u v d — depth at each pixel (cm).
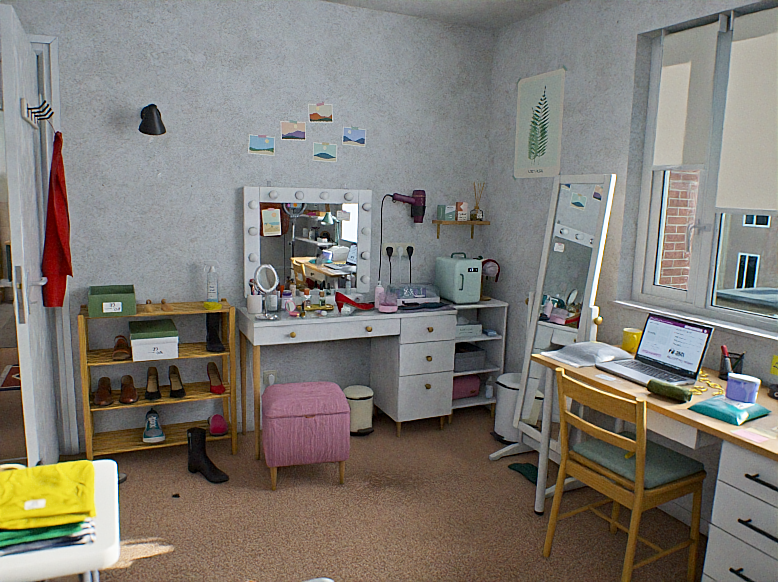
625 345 265.2
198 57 306.5
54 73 278.0
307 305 330.8
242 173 325.5
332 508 266.3
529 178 351.7
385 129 356.6
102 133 293.3
